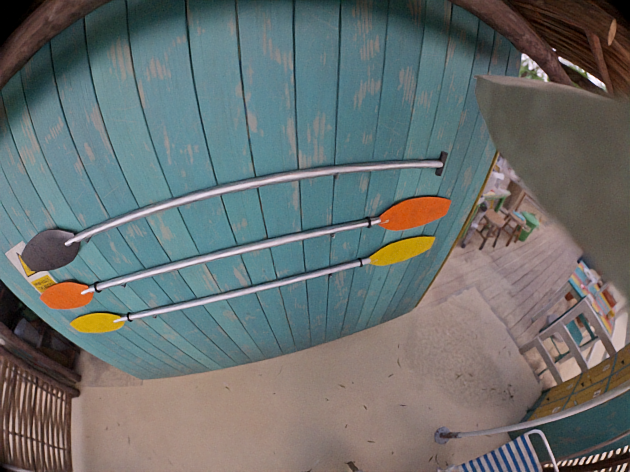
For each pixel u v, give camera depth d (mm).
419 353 1644
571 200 63
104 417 966
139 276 615
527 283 2119
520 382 1303
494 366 1473
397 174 738
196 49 290
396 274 1274
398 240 1031
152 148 407
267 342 1372
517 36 197
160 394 1282
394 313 1780
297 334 1420
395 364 1593
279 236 769
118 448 820
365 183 725
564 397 751
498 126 190
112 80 240
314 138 556
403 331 1799
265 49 347
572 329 1153
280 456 1091
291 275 947
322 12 307
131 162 402
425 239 1064
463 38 386
